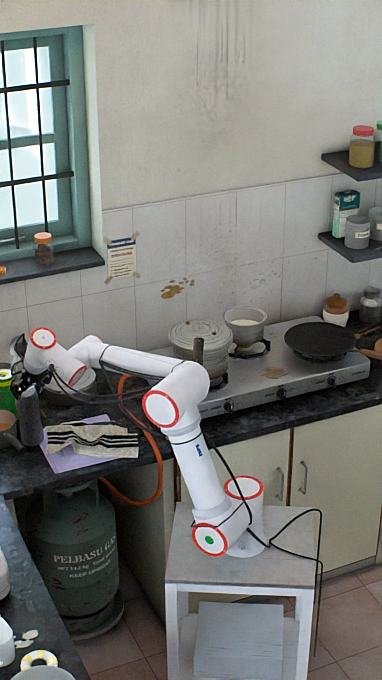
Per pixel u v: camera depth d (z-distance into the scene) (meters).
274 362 3.663
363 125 3.666
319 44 3.599
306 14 3.523
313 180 3.838
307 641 3.078
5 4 3.068
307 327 3.796
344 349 3.652
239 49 3.476
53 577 3.510
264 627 3.330
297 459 3.599
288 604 3.876
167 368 2.951
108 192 3.508
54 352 3.027
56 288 3.578
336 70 3.677
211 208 3.703
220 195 3.695
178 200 3.631
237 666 3.230
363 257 3.777
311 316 3.976
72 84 3.404
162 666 3.588
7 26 3.102
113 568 3.606
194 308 3.866
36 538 3.461
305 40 3.568
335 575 4.011
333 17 3.574
